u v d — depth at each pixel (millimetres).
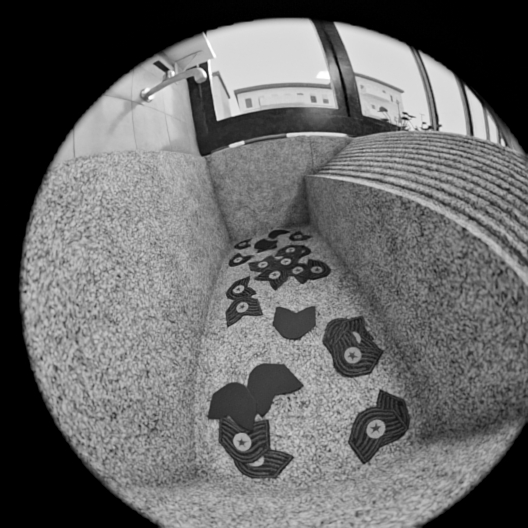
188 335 218
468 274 69
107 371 56
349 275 334
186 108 185
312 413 156
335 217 332
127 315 105
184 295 233
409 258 145
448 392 81
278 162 418
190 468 75
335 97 272
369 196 184
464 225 65
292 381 191
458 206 80
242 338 255
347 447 112
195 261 290
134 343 105
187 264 257
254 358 226
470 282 68
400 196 126
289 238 512
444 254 93
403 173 158
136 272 128
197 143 333
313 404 165
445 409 77
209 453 110
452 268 86
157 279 168
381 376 173
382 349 202
